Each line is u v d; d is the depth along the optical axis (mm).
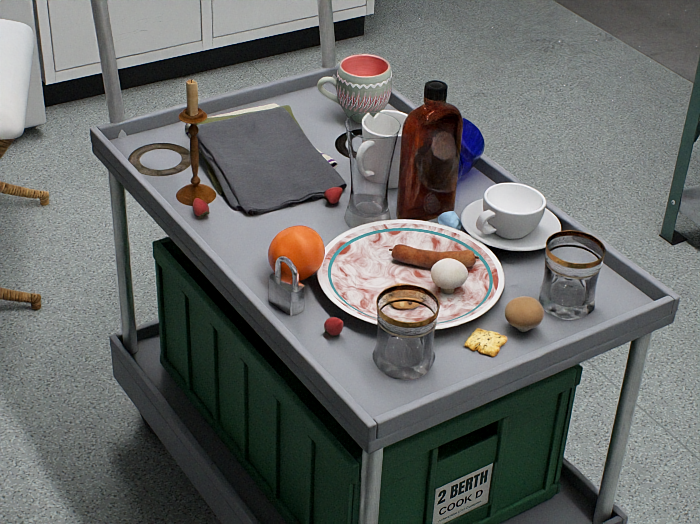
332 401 1520
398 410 1480
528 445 1870
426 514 1802
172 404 2132
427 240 1794
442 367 1585
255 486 1984
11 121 2389
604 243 1780
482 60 3685
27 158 3146
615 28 3897
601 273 1763
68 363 2515
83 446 2327
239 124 1986
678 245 2936
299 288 1644
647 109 3475
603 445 2379
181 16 3376
